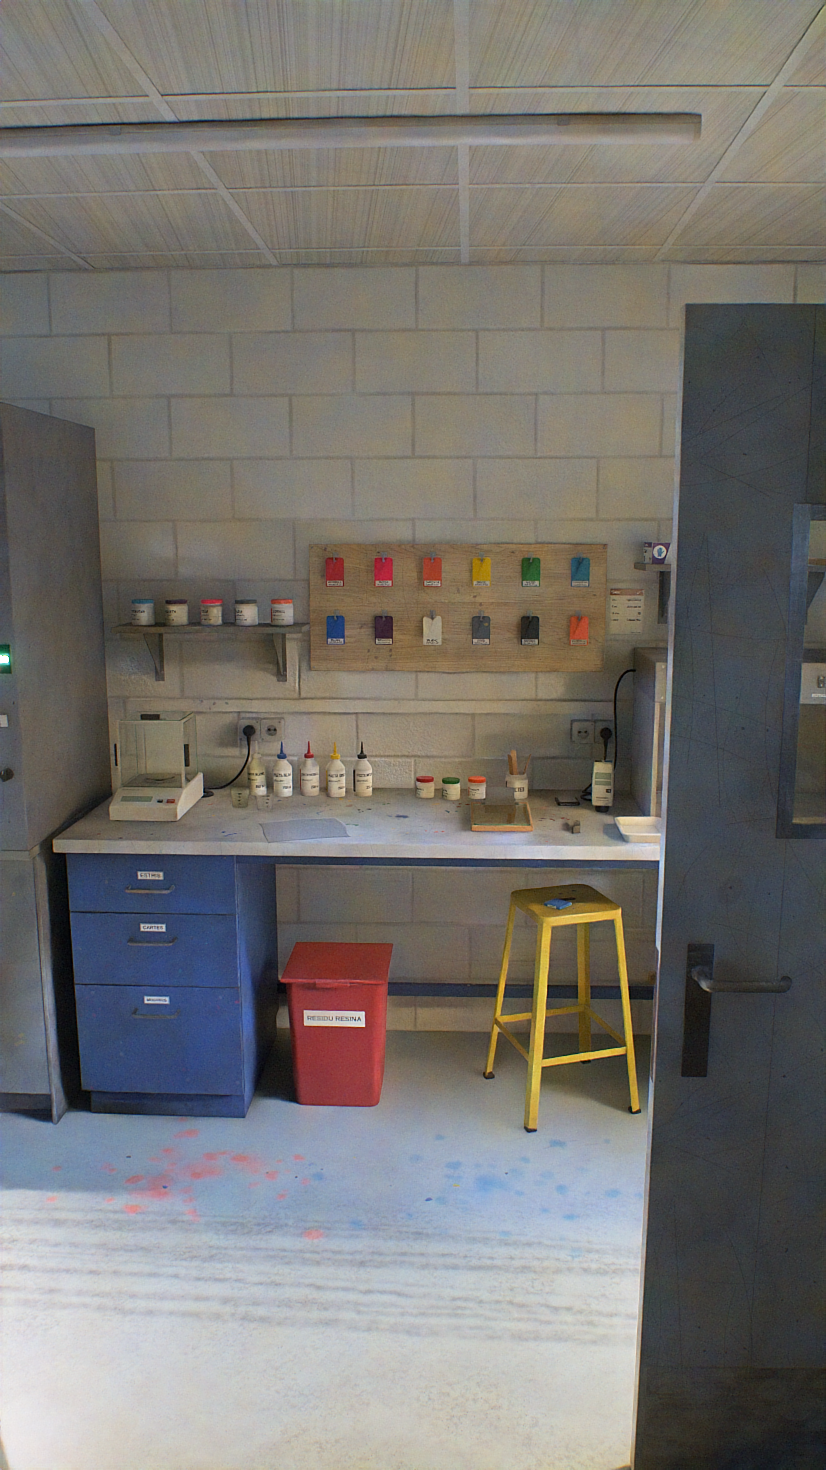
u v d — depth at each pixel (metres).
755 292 3.456
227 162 2.522
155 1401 2.233
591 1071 3.654
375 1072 3.400
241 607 3.564
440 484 3.610
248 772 3.654
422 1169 3.085
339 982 3.307
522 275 3.480
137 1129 3.290
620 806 3.513
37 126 2.278
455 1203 2.925
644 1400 2.001
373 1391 2.265
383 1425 2.175
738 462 1.694
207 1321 2.472
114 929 3.212
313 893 3.884
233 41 1.890
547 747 3.752
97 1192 2.967
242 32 1.856
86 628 3.550
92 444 3.583
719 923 1.828
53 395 3.614
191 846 3.119
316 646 3.702
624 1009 3.332
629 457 3.569
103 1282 2.601
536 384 3.539
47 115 2.218
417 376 3.551
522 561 3.589
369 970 3.393
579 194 2.768
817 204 2.828
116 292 3.545
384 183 2.684
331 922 3.903
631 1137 3.247
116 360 3.585
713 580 1.728
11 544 2.952
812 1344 1.964
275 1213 2.880
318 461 3.614
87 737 3.568
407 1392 2.262
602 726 3.675
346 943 3.619
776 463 1.691
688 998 1.848
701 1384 1.988
